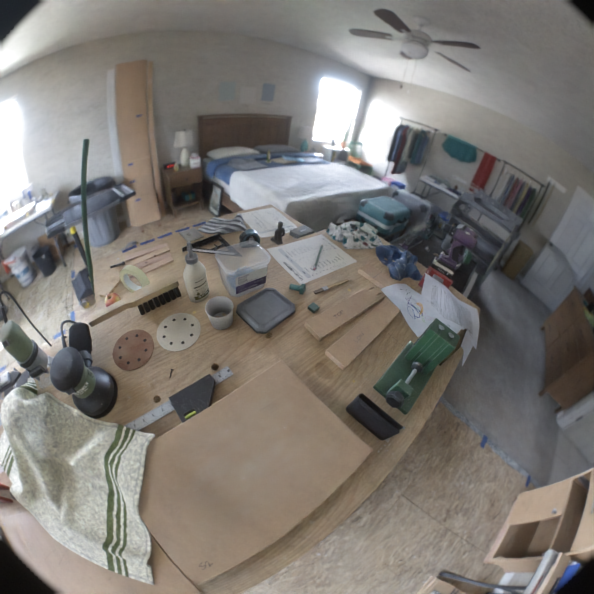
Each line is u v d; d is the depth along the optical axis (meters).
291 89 2.749
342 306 0.677
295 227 1.128
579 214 1.695
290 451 0.361
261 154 2.697
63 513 0.121
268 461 0.340
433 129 3.152
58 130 1.082
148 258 0.804
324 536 0.265
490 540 0.538
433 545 0.624
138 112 1.632
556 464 0.821
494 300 2.384
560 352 1.378
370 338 0.606
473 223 2.155
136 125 1.712
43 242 1.558
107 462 0.251
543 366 1.667
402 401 0.428
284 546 0.243
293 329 0.614
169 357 0.487
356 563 0.592
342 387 0.512
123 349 0.466
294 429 0.394
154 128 1.966
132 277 0.720
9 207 0.950
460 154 2.904
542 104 0.966
